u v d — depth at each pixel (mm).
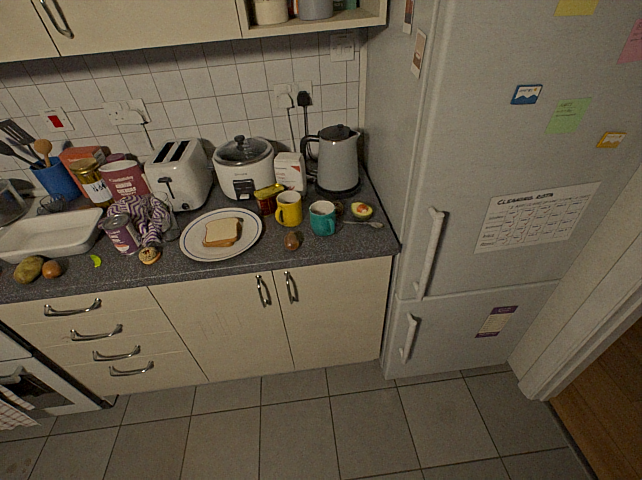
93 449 1408
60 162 1200
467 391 1482
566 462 1257
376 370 1587
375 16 823
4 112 1144
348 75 1186
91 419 1505
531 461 1267
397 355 1350
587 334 1083
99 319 1078
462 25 563
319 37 1095
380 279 1097
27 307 1002
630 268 901
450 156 736
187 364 1330
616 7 570
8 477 1350
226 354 1311
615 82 662
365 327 1289
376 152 1142
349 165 1088
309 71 1162
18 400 1239
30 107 1142
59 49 784
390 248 946
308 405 1485
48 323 1063
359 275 1072
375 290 1135
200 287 1026
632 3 569
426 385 1515
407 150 828
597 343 1103
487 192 818
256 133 1293
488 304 1165
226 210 1112
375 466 1290
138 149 1285
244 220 1076
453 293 1111
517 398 1445
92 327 1102
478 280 1062
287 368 1445
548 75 637
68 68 1076
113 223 954
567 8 562
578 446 1293
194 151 1122
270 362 1393
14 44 768
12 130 1143
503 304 1176
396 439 1356
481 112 674
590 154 775
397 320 1172
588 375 1498
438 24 588
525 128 709
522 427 1357
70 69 1079
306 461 1319
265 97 1205
